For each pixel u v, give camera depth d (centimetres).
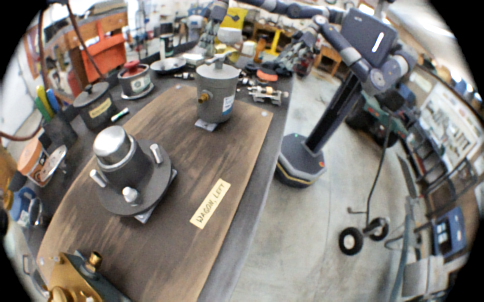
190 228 20.5
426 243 100.1
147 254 16.8
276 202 120.7
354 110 215.4
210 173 26.5
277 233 105.5
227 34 53.4
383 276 81.2
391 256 94.5
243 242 22.3
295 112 206.1
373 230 99.0
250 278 83.7
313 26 37.8
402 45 26.0
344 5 233.7
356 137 207.9
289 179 119.5
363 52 44.1
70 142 24.1
